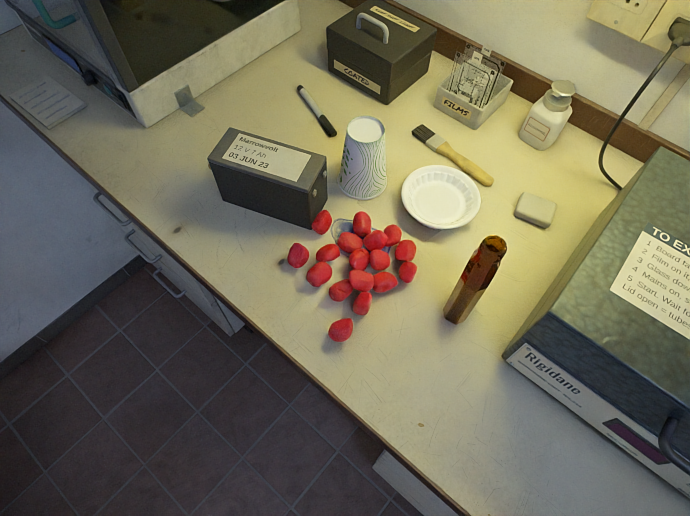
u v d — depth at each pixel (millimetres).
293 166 587
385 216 670
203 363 1459
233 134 613
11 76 801
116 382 1419
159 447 1329
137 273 1615
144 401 1394
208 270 616
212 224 654
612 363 415
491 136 759
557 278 576
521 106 799
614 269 453
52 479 1276
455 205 670
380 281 588
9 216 1116
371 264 601
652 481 499
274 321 582
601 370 434
